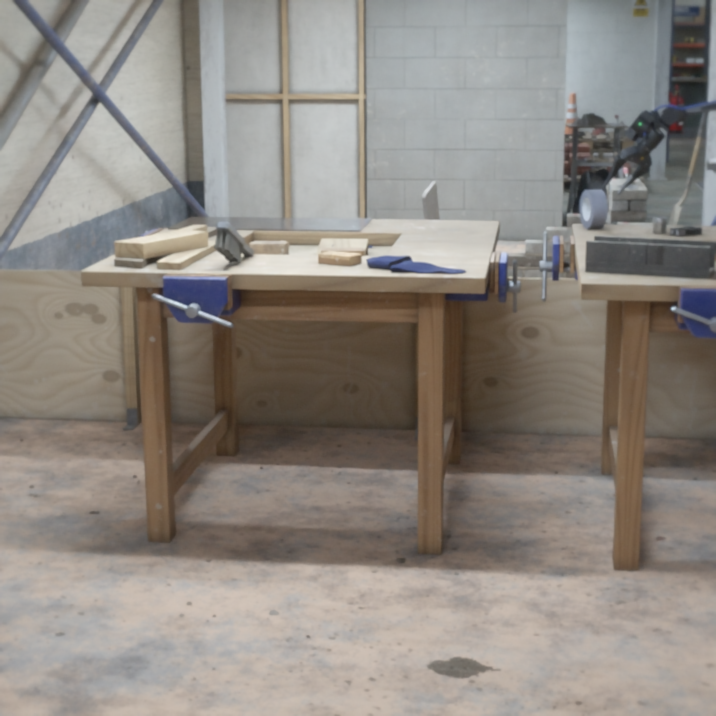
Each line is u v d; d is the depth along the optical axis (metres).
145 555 3.904
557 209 10.000
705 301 3.398
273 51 10.102
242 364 5.174
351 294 3.772
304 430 5.162
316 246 4.439
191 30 10.072
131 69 8.834
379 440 5.026
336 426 5.180
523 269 7.452
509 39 9.767
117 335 5.213
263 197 10.366
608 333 4.494
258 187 10.354
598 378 5.002
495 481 4.546
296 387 5.166
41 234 7.314
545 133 9.885
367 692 3.068
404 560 3.854
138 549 3.950
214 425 4.606
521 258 7.440
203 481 4.565
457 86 9.894
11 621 3.456
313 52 10.064
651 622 3.427
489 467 4.697
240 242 3.800
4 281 5.226
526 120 9.882
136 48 8.929
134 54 8.889
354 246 4.195
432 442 3.817
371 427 5.162
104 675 3.157
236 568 3.803
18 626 3.426
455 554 3.898
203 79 9.898
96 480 4.581
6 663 3.219
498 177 10.005
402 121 10.006
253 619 3.464
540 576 3.731
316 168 10.260
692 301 3.402
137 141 8.177
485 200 10.056
